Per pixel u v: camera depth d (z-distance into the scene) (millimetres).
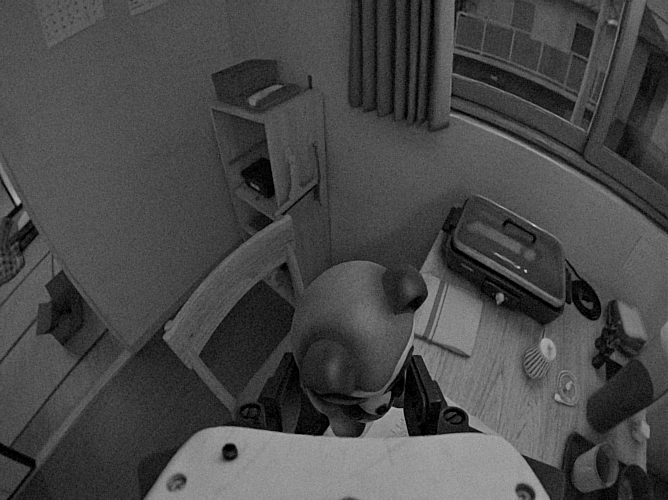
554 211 631
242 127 1131
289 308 1419
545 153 604
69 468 702
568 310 550
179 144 1097
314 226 1237
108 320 996
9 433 652
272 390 101
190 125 1111
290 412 113
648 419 577
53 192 626
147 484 56
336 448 59
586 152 530
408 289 101
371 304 100
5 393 785
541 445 367
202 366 551
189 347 516
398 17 569
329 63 873
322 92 945
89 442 823
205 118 1168
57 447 741
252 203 1153
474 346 516
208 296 550
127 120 831
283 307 1422
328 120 1019
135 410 991
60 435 787
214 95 1160
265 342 1289
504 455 51
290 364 124
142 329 1201
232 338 1295
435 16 523
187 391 1096
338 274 111
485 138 679
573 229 609
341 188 1174
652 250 431
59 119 569
